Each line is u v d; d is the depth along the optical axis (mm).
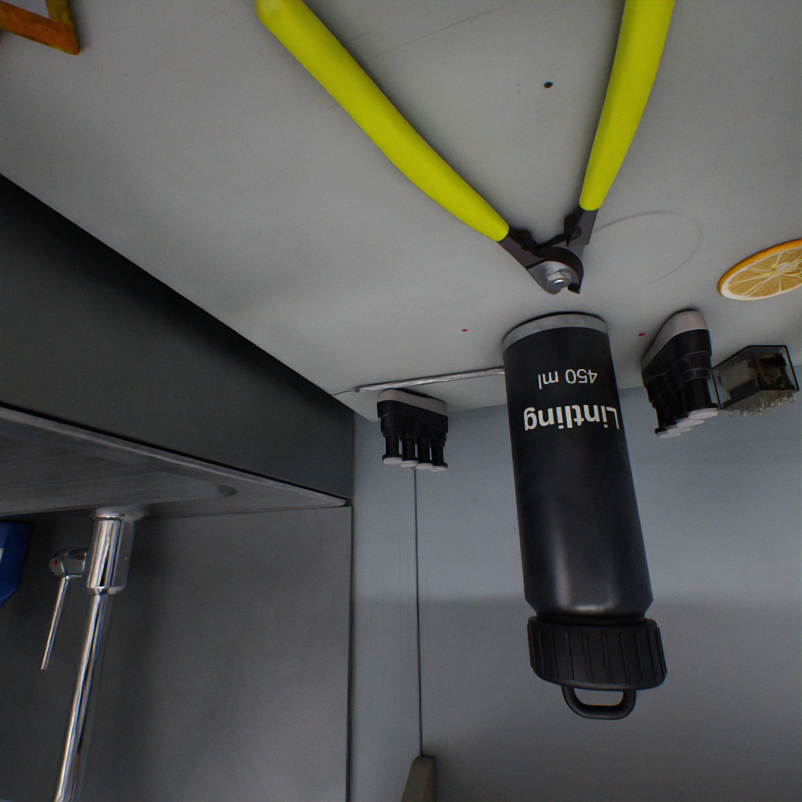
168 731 456
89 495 456
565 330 266
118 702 486
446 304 263
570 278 212
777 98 149
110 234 204
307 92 145
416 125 156
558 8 124
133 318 244
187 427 270
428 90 145
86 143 160
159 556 523
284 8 115
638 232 209
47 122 153
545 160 171
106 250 234
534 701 359
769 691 312
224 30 128
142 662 490
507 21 127
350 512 453
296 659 430
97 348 223
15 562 538
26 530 553
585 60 137
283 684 427
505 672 372
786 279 242
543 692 359
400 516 442
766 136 163
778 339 311
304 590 447
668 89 146
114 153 165
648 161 172
